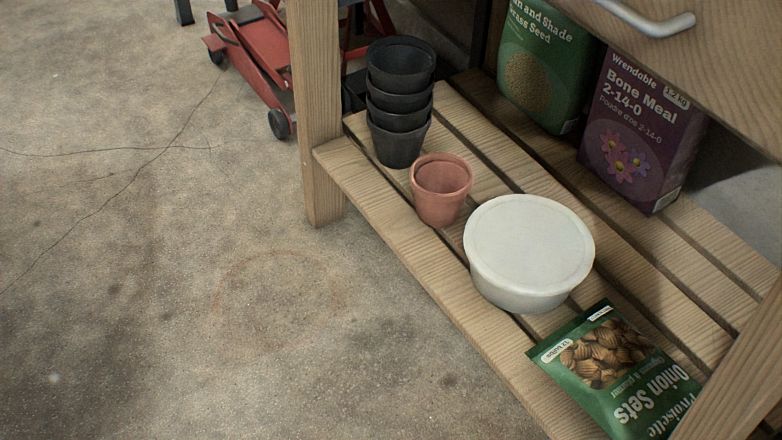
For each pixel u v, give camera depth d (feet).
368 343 4.135
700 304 3.524
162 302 4.297
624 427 2.859
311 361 4.046
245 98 5.624
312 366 4.025
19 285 4.356
